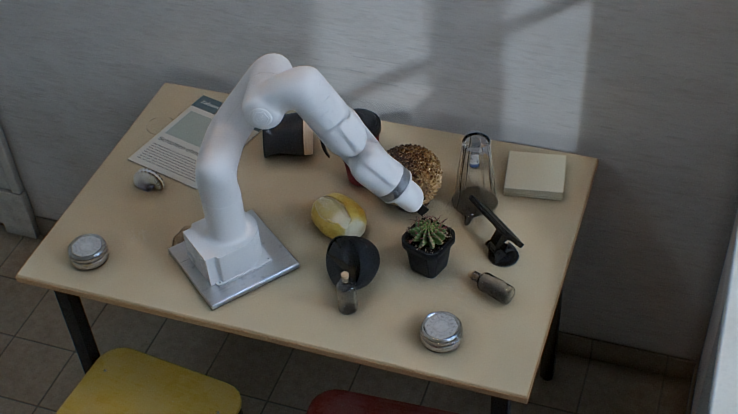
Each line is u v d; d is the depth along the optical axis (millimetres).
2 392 3049
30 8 2831
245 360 3085
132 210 2449
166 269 2311
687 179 2502
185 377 2476
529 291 2212
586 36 2332
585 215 2680
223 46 2698
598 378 2973
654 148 2473
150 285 2280
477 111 2571
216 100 2717
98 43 2835
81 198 2488
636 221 2638
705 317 2780
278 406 2964
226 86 2787
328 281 2261
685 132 2415
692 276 2699
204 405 2417
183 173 2525
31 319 3240
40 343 3171
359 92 2652
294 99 1952
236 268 2248
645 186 2556
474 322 2161
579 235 2732
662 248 2669
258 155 2563
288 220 2399
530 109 2515
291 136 2486
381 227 2367
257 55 2681
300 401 2972
